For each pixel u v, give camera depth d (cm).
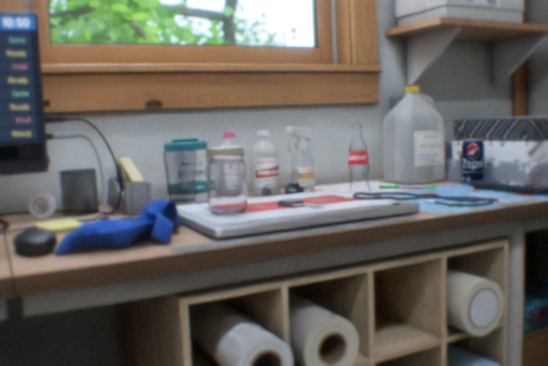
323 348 106.4
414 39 180.8
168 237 94.1
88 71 139.5
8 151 117.1
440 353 117.4
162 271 86.1
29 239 87.5
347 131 177.3
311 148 172.2
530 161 144.3
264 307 106.3
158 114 151.1
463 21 162.1
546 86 201.9
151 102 148.1
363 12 174.5
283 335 100.3
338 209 109.3
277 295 101.0
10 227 116.8
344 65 171.6
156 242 96.0
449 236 117.5
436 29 169.2
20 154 118.2
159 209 98.6
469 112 199.0
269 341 95.2
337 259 105.7
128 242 91.5
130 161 136.5
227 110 159.5
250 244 92.3
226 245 91.4
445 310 116.6
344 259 106.4
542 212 122.4
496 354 127.1
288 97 165.4
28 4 142.9
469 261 132.7
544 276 209.5
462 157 152.6
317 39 180.7
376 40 177.4
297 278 100.7
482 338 130.7
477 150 149.9
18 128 117.6
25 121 118.1
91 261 83.7
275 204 119.0
